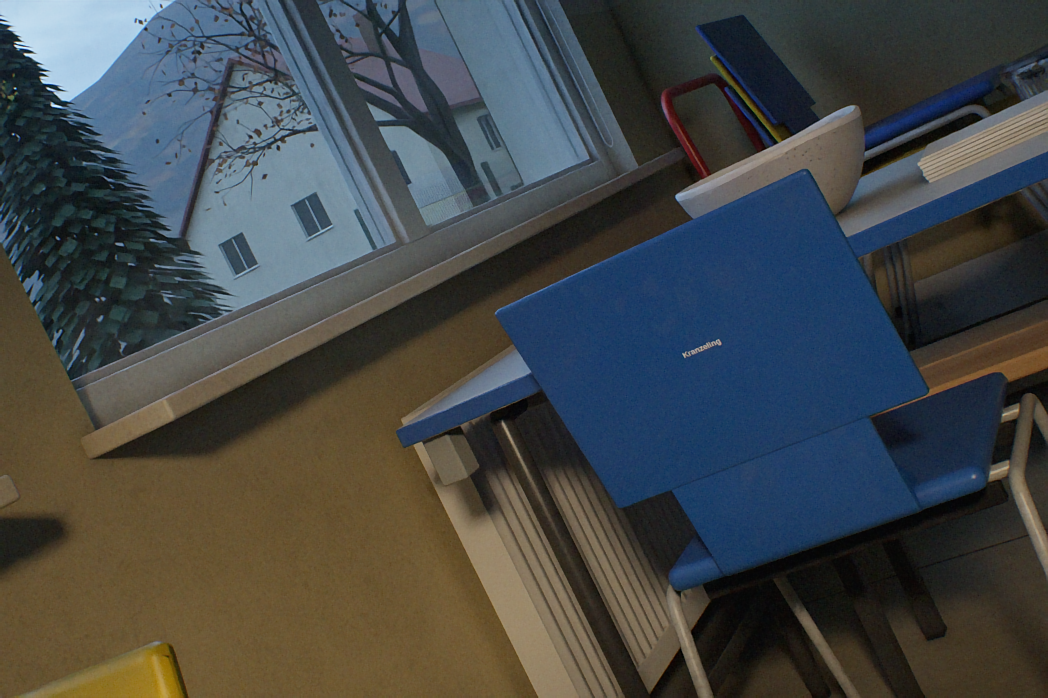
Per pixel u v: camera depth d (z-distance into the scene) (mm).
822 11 3508
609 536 2436
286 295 2239
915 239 3552
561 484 2367
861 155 1764
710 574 1678
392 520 2112
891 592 2651
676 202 3581
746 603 2976
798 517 1599
